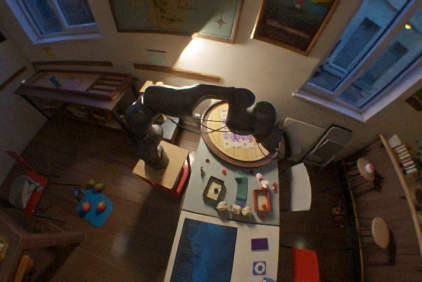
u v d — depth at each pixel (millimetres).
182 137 1924
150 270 1056
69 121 1817
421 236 554
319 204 1608
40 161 1390
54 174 1352
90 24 930
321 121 1394
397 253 737
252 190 904
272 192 911
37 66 1287
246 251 696
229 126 447
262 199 872
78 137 1694
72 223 1125
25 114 1356
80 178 1405
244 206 837
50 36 1009
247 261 665
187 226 739
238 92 452
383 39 591
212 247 692
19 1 581
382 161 1229
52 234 755
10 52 895
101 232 1154
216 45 970
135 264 1061
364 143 1486
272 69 1045
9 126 1138
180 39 966
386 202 1058
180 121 1827
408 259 610
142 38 981
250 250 700
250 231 760
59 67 1307
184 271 606
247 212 784
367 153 1473
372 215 1184
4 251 377
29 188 812
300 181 998
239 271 632
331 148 1489
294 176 1067
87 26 944
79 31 999
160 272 1061
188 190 856
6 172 1137
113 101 1138
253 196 878
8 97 1048
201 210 800
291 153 1176
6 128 1098
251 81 1196
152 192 1476
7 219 538
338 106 1220
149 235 1234
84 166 1493
